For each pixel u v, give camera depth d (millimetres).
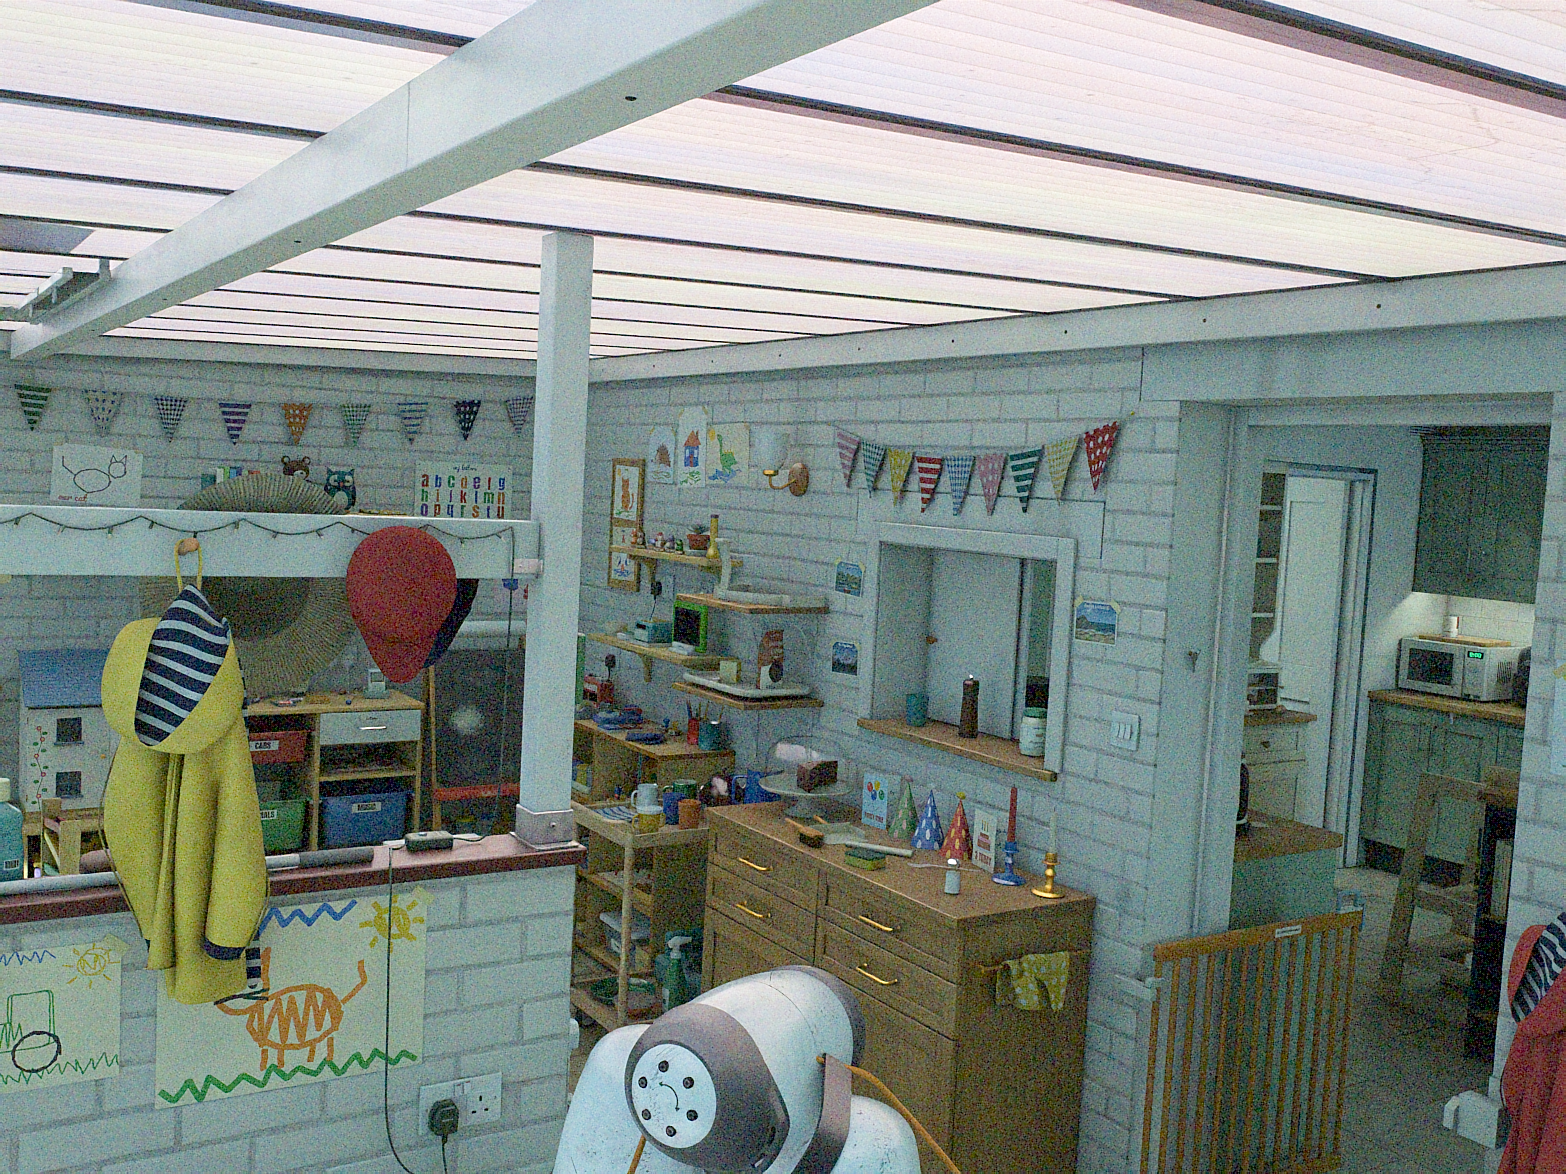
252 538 2272
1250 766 6304
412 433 5932
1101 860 3627
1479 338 2789
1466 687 7168
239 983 2194
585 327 2519
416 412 5926
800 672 4778
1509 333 2739
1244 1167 3699
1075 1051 3648
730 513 5162
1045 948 3559
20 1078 2122
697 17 952
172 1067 2237
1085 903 3613
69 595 5313
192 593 2146
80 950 2151
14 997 2109
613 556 5921
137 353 5335
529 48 1188
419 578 2292
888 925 3654
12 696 5242
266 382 5618
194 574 2230
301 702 5533
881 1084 1028
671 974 4536
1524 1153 2574
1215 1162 3630
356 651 5892
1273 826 4126
